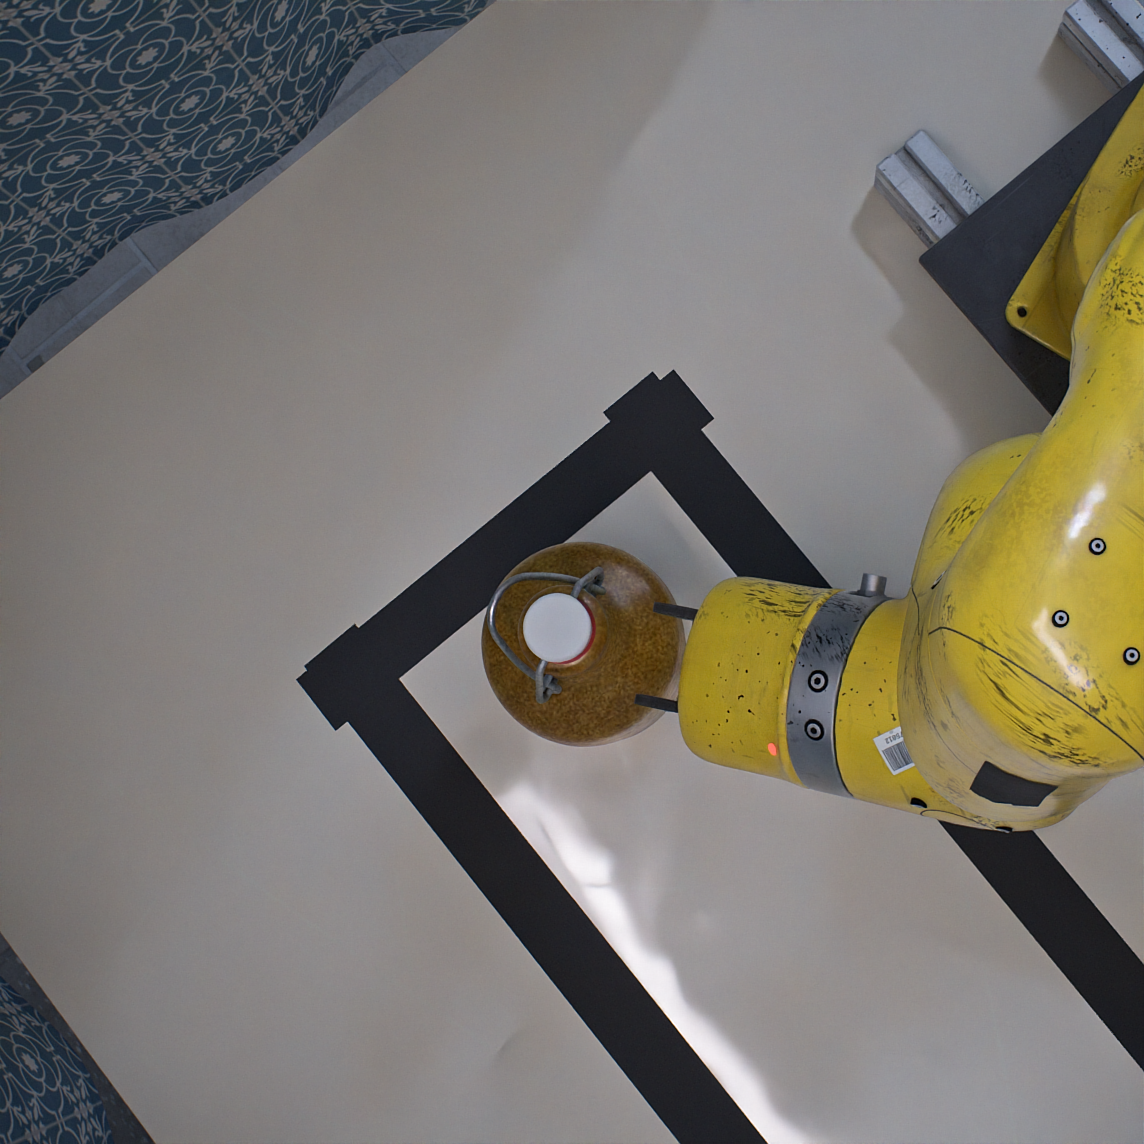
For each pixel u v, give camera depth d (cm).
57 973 97.3
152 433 101.1
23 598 100.1
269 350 101.6
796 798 97.4
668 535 99.5
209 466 100.8
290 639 99.4
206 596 99.8
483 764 98.1
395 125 103.1
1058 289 95.3
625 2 103.6
